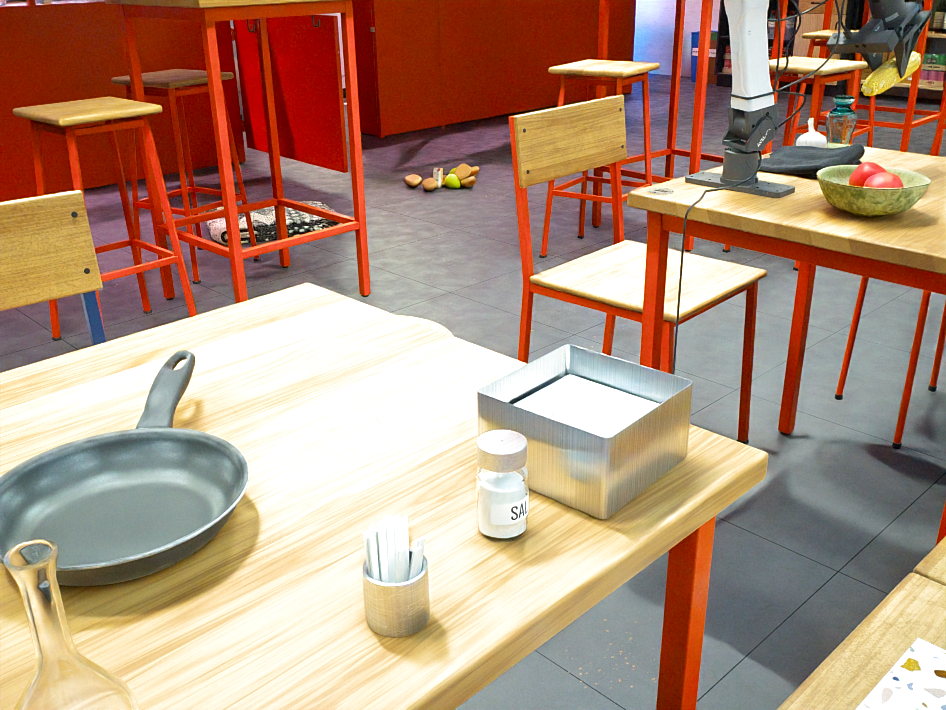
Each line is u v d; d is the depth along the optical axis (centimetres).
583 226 403.8
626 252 232.8
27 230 142.0
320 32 475.2
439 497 77.5
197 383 99.0
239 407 93.6
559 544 71.1
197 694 57.3
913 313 317.4
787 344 294.6
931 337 297.8
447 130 658.4
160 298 344.4
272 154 356.4
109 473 79.9
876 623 105.6
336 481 80.2
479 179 515.2
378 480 80.2
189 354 93.5
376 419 90.7
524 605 64.5
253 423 90.4
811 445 234.8
